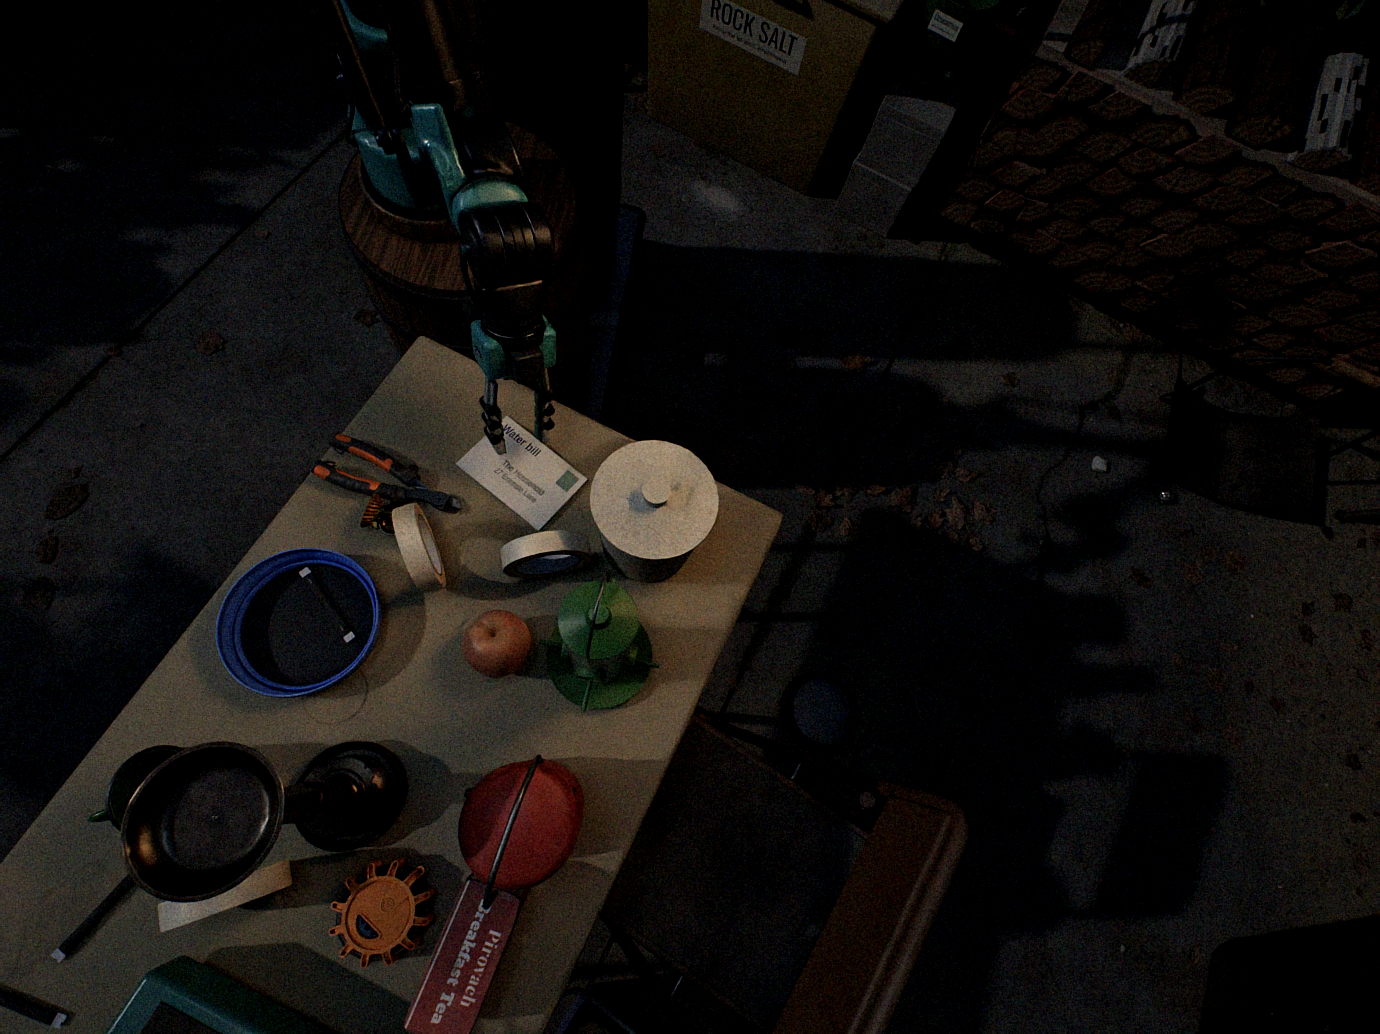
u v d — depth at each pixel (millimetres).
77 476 1536
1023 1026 1411
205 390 1643
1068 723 1644
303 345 1716
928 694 1623
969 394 1934
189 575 1496
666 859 1017
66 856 706
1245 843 1602
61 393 1595
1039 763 1602
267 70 1996
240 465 1593
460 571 858
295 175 1885
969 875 1497
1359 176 1470
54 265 1701
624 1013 1268
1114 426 1962
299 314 1744
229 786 496
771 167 2071
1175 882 1550
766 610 1641
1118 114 1555
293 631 803
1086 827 1566
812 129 1892
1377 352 1733
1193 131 1511
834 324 1955
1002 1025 1407
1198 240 1708
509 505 889
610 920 985
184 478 1565
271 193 1855
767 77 1821
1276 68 1487
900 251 2080
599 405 1587
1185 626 1774
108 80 1911
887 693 1611
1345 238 1567
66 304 1670
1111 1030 1430
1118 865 1547
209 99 1934
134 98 1902
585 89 1150
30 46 1915
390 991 703
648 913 990
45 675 1394
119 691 1402
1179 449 1890
